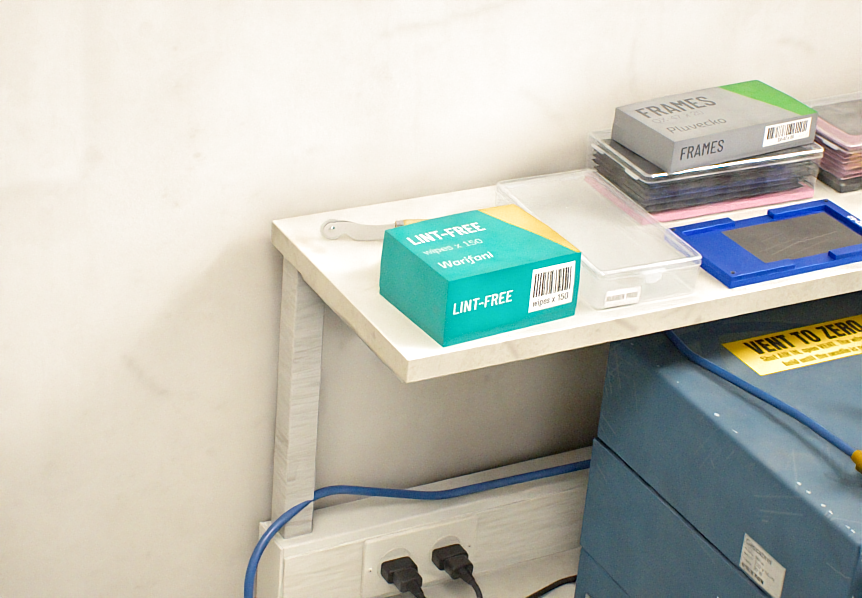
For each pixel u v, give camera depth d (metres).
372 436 1.912
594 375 2.018
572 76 1.830
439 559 1.902
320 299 1.736
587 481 1.986
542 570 1.985
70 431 1.741
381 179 1.779
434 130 1.783
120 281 1.696
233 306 1.764
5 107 1.571
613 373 1.798
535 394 1.991
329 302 1.634
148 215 1.679
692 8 1.862
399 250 1.567
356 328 1.594
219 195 1.704
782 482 1.596
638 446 1.780
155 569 1.857
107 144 1.630
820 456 1.628
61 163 1.617
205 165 1.684
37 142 1.598
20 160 1.598
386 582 1.905
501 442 1.998
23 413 1.709
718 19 1.884
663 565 1.774
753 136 1.778
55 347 1.694
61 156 1.615
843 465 1.618
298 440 1.796
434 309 1.536
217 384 1.795
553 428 2.024
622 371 1.783
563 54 1.814
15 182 1.605
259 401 1.827
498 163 1.835
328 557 1.860
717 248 1.718
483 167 1.828
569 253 1.570
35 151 1.601
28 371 1.692
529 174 1.858
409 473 1.957
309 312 1.737
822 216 1.793
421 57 1.740
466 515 1.922
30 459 1.734
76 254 1.663
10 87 1.565
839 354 1.786
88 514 1.791
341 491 1.852
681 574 1.750
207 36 1.629
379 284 1.605
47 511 1.768
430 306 1.541
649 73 1.873
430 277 1.533
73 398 1.727
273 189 1.728
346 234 1.703
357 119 1.737
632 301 1.622
